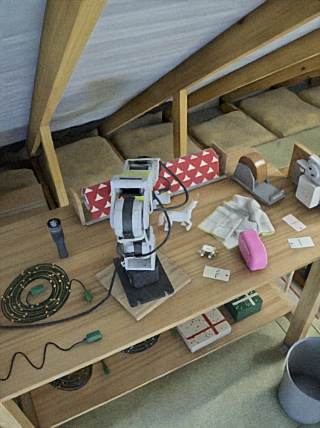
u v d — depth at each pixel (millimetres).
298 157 1359
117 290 1086
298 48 1726
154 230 1274
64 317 1046
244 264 1159
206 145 2987
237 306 1555
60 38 622
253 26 1073
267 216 1305
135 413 1571
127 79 1537
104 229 1285
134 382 1423
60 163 2755
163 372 1448
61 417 1336
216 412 1563
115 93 1797
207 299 1074
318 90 3530
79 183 2568
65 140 3272
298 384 1629
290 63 1806
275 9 973
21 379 921
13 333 1013
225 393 1619
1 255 1215
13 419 1000
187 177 1391
